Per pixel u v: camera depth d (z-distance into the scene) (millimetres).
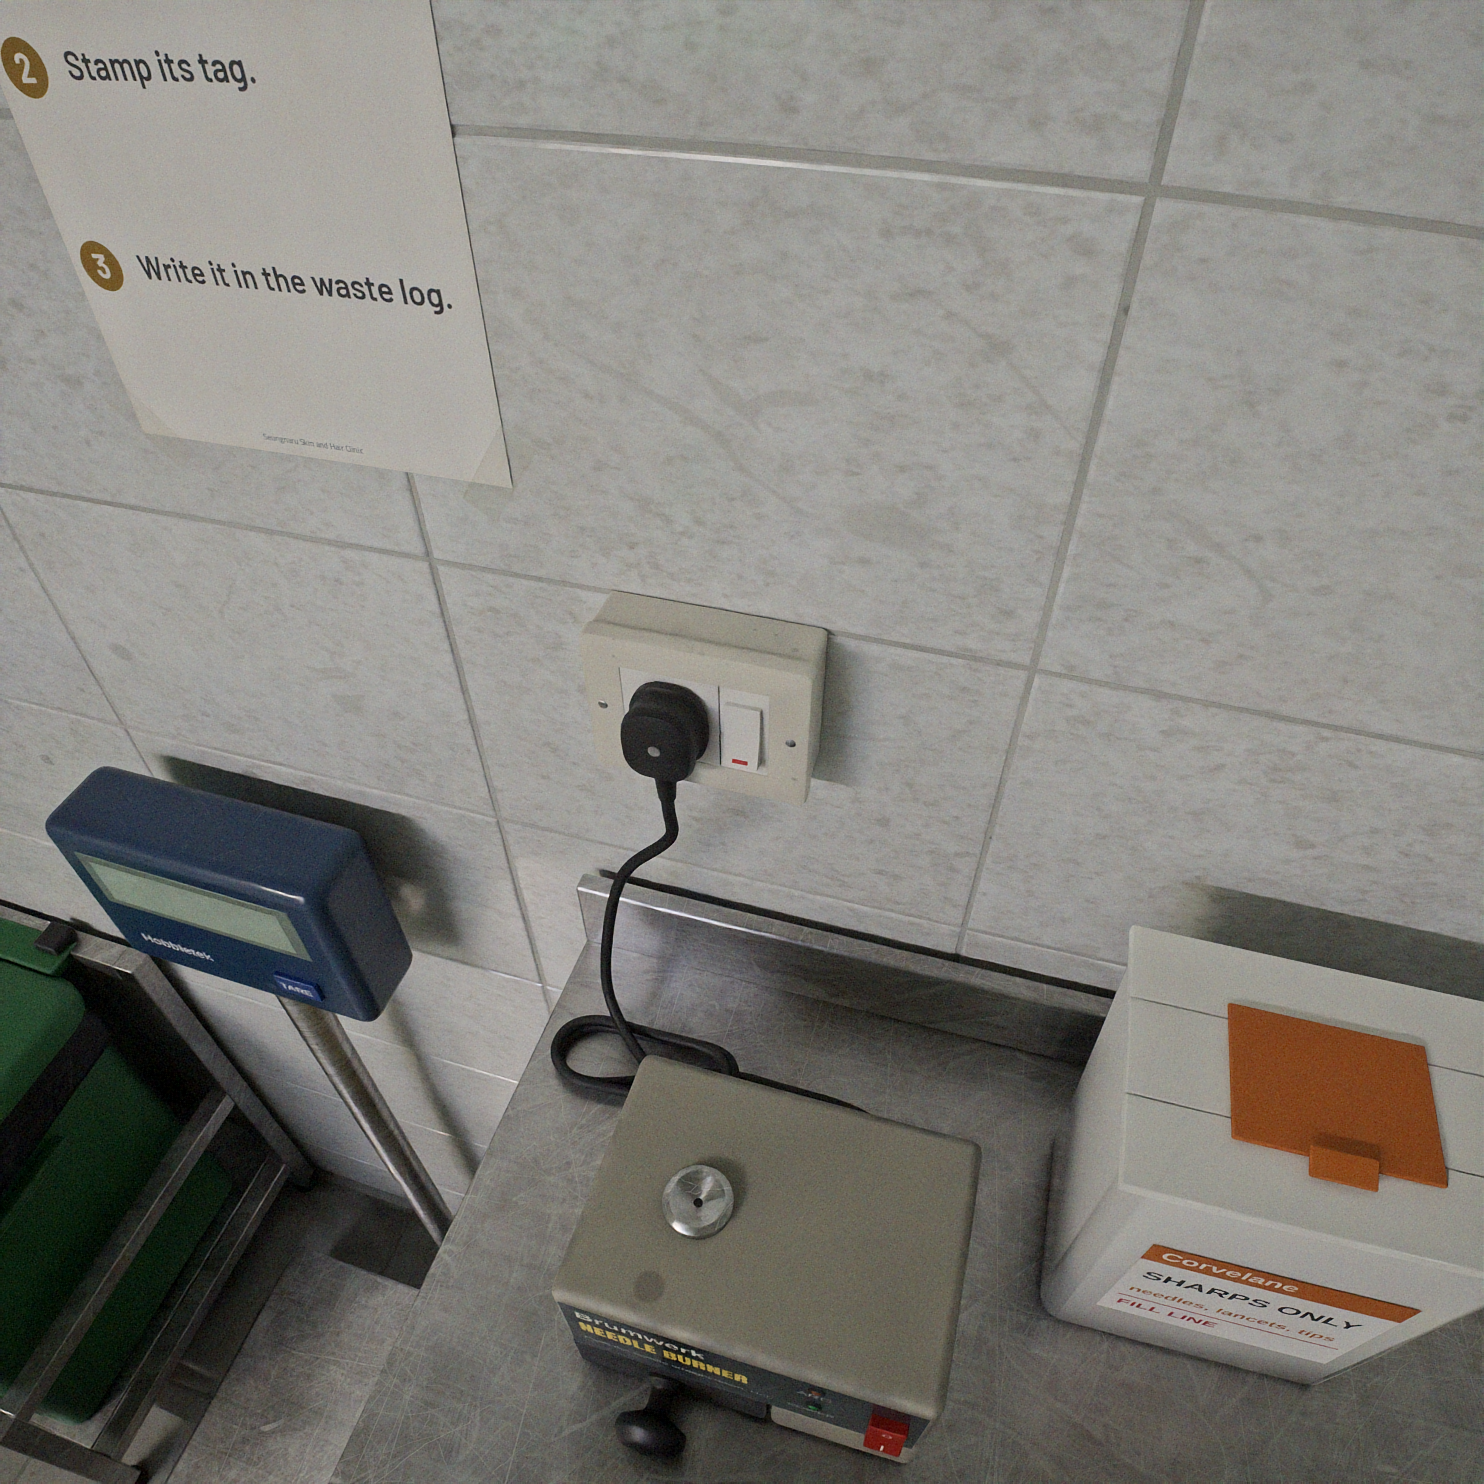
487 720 582
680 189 348
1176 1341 485
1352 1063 402
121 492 537
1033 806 505
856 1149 462
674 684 466
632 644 456
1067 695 452
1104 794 486
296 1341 1147
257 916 633
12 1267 920
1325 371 328
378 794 669
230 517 526
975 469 390
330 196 384
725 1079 487
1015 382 362
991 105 304
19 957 963
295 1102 1194
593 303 387
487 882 706
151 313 447
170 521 541
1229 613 400
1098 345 345
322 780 677
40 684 700
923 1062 616
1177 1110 392
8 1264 915
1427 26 258
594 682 480
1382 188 288
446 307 404
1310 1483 457
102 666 661
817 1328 407
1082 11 280
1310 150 287
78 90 380
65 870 917
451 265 391
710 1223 432
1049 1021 590
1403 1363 493
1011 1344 504
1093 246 323
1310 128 283
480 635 534
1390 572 368
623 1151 460
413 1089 1039
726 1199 439
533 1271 528
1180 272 320
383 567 519
